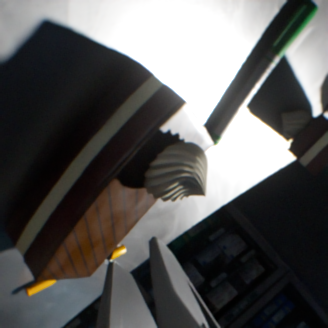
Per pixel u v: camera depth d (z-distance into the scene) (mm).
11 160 107
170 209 292
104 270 293
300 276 1407
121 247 264
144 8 85
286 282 1379
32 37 66
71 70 91
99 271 286
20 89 81
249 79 173
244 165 330
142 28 94
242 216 1407
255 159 337
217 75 158
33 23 61
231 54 147
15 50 65
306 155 268
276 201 2402
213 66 148
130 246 295
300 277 1406
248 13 120
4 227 136
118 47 96
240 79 177
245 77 176
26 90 84
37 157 118
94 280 294
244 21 125
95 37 84
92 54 91
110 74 107
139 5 82
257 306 1310
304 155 268
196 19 106
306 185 2546
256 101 218
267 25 137
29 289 198
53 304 261
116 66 106
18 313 219
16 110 88
